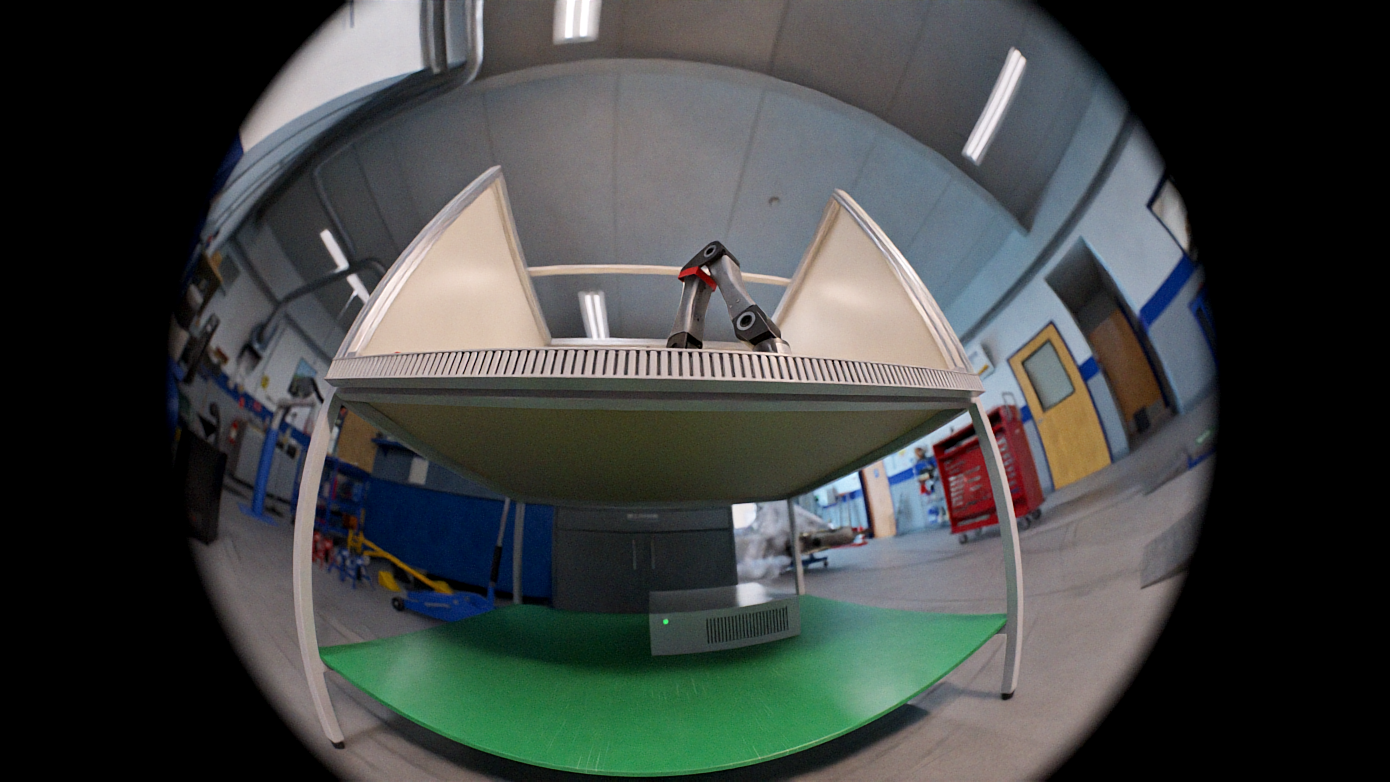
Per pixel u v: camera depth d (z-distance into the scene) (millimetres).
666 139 1965
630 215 2660
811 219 2735
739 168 2248
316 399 1291
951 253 2853
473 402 340
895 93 1281
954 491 2120
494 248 920
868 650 417
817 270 1207
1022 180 1467
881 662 344
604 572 1306
